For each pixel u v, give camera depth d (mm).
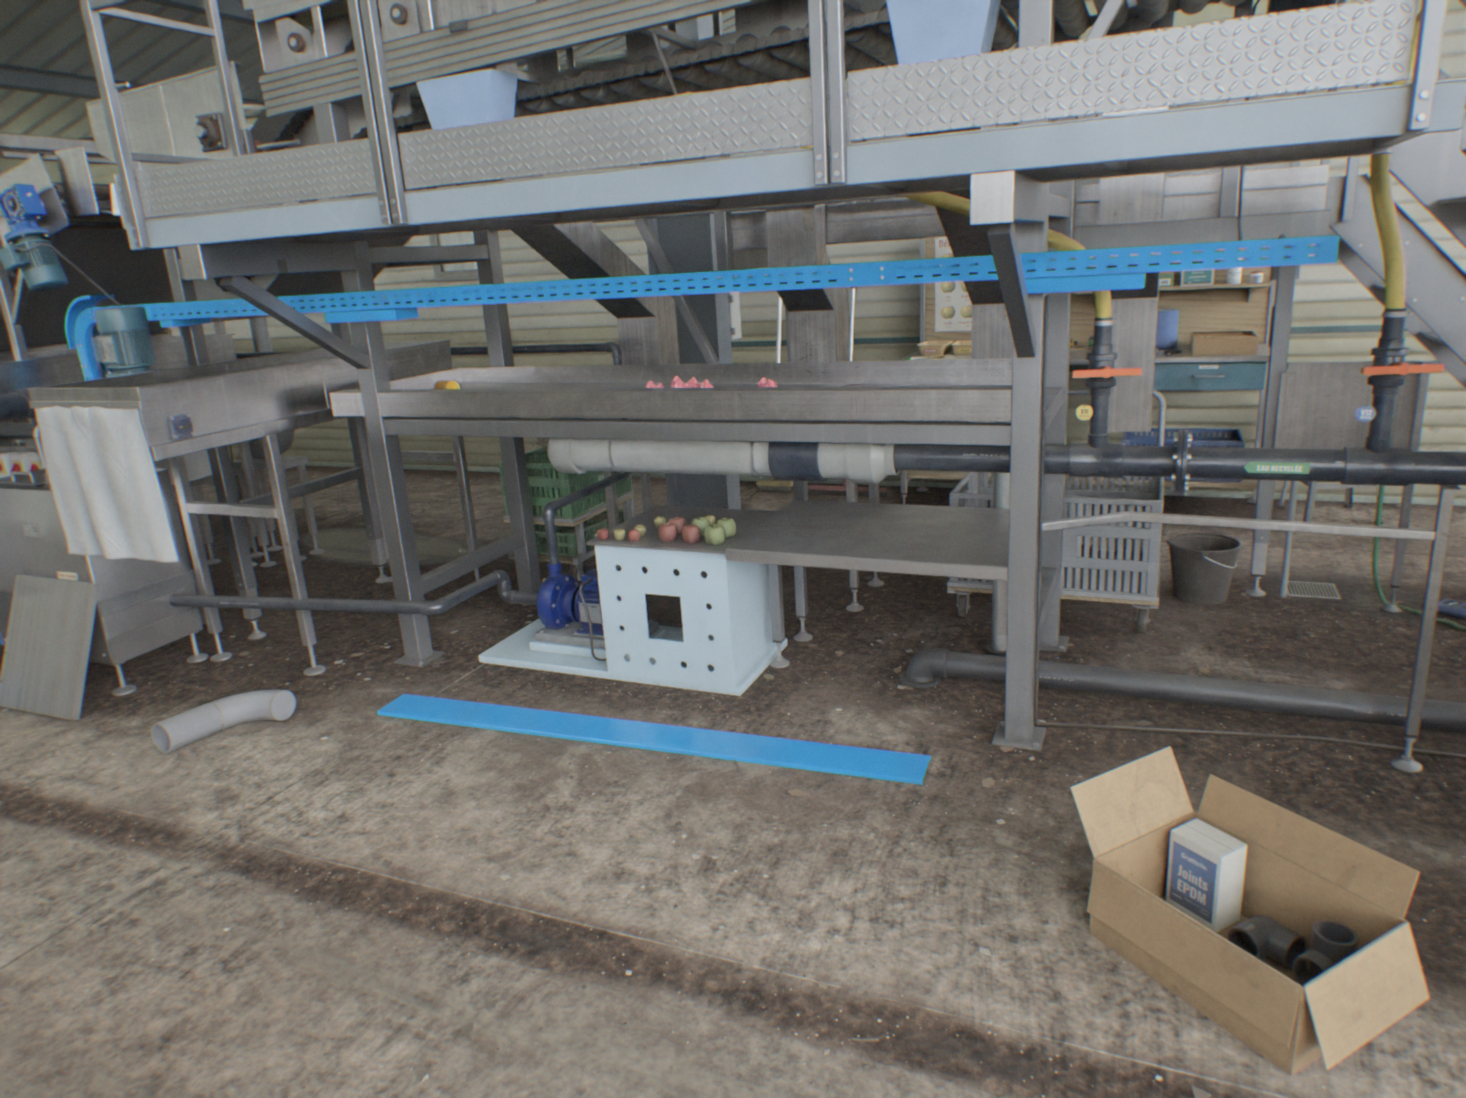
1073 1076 1865
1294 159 2349
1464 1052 1859
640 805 2886
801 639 4022
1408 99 1758
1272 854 2162
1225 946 1907
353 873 2650
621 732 3313
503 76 3239
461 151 2553
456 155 2562
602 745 3262
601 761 3157
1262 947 2083
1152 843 2273
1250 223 3168
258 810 2992
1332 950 1955
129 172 3014
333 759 3294
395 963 2285
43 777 3285
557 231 3688
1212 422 5691
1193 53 1865
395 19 3256
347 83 3399
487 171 2539
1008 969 2144
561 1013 2099
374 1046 2041
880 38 3003
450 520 6389
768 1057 1950
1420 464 2574
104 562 3812
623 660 3723
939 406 2903
